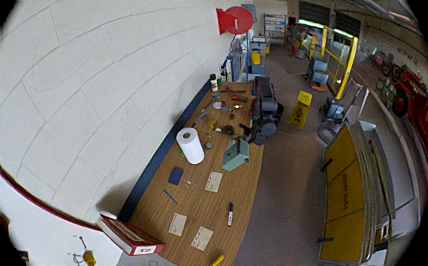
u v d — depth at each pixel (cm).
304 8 921.9
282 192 140.3
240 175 78.8
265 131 51.5
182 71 102.8
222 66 179.9
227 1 164.1
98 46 37.5
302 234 96.4
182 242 53.6
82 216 34.4
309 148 174.4
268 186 150.1
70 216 27.9
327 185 127.5
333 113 183.4
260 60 391.6
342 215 69.3
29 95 14.0
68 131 32.9
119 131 59.1
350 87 275.2
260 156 85.8
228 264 42.6
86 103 39.7
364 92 250.2
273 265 79.6
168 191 76.7
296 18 1071.9
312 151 169.6
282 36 565.8
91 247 31.1
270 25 548.1
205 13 113.1
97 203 44.9
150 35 63.1
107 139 52.5
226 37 188.7
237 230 55.9
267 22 514.3
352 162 83.6
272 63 413.6
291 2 945.5
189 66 110.7
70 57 27.2
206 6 110.8
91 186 43.0
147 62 67.9
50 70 20.5
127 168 65.9
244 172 79.8
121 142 61.0
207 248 50.5
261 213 128.2
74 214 30.4
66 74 27.9
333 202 96.2
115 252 45.6
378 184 48.5
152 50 68.5
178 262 44.8
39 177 17.8
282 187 144.9
